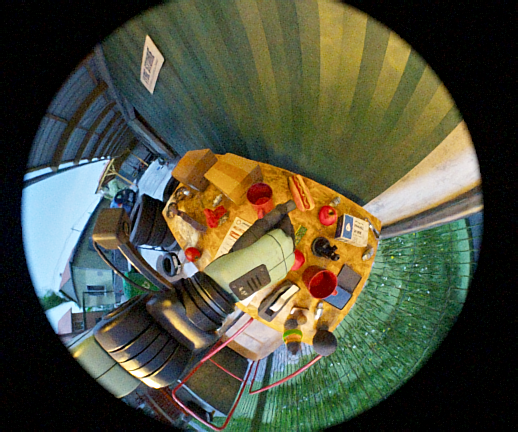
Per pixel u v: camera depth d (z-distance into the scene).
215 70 0.134
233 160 0.388
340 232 0.243
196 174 0.428
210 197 0.481
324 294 0.166
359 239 0.204
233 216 0.409
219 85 0.205
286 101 0.212
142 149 5.239
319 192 0.347
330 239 0.279
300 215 0.340
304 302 0.225
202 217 0.452
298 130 0.304
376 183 0.218
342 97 0.098
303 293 0.240
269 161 0.604
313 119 0.220
